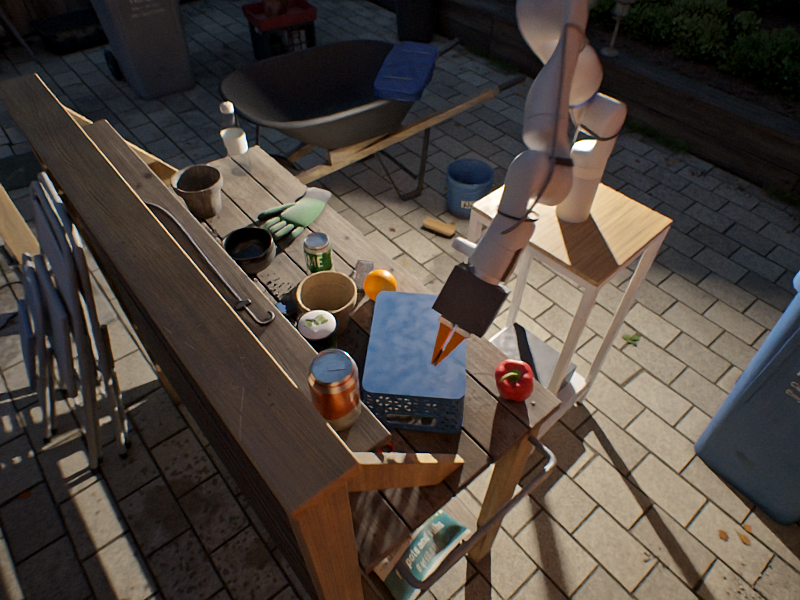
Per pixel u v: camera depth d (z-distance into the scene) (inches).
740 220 118.31
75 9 174.14
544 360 78.51
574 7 33.93
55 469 75.58
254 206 59.56
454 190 111.13
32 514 71.30
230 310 29.80
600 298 100.96
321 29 183.93
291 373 32.74
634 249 54.80
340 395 27.26
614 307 99.48
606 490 75.59
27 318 70.25
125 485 74.29
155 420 81.16
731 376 89.59
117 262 32.15
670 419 83.69
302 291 46.01
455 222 115.12
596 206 59.53
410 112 147.12
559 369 62.33
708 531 72.17
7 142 130.89
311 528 25.83
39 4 166.88
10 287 99.09
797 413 62.17
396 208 117.93
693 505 74.51
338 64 112.47
